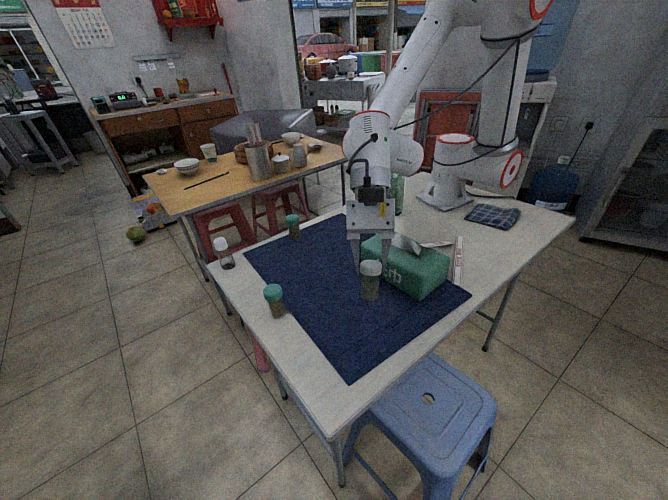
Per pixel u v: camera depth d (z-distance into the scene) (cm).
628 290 161.0
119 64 256.8
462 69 213.4
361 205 54.4
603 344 135.6
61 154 396.0
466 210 100.5
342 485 97.2
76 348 154.1
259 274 79.4
